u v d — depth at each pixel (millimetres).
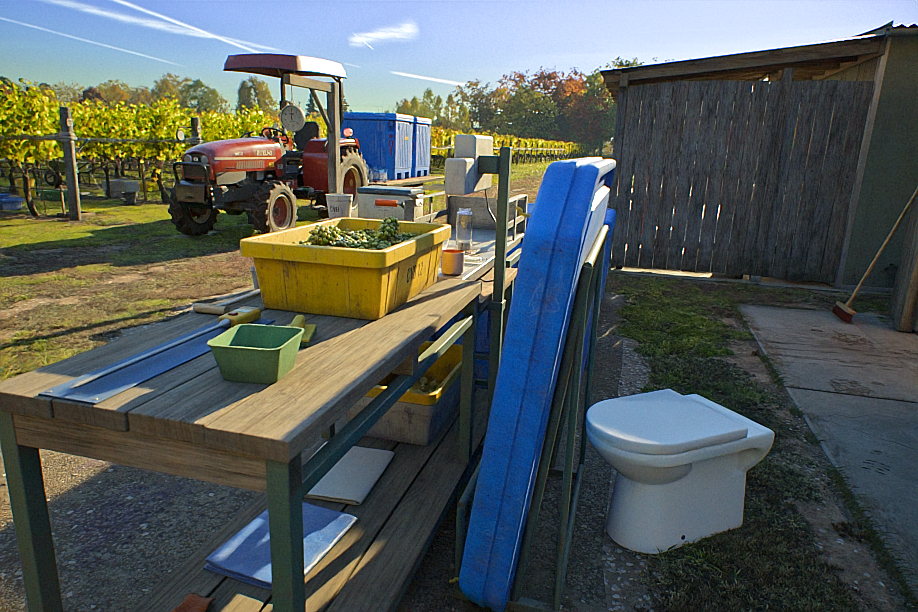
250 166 7890
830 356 4154
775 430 2999
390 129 11808
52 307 4694
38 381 1113
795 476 2574
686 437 1916
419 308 1689
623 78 6285
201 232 8286
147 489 2334
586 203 1321
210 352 1290
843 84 5871
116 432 1028
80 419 1031
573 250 1278
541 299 1320
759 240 6378
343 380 1162
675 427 1982
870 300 5787
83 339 3976
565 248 1281
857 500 2422
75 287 5315
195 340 1351
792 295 5875
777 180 6215
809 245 6275
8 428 1094
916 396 3505
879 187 5968
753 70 6501
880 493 2478
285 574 997
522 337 1357
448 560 1989
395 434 2306
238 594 1518
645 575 1950
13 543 2010
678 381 3598
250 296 1717
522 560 1733
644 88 6349
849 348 4342
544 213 1321
